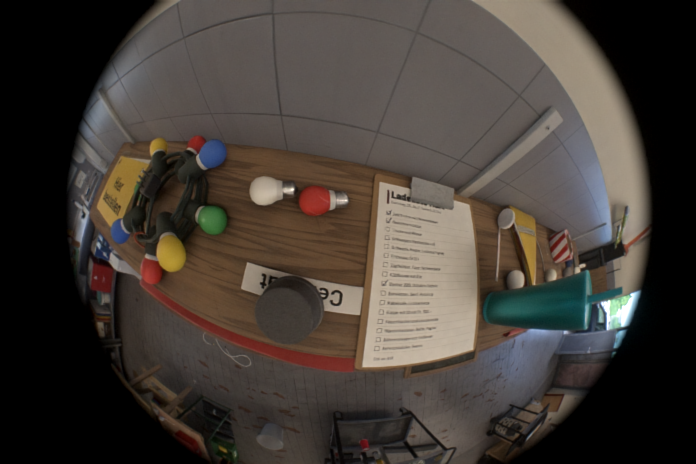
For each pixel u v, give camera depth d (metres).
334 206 0.241
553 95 0.090
